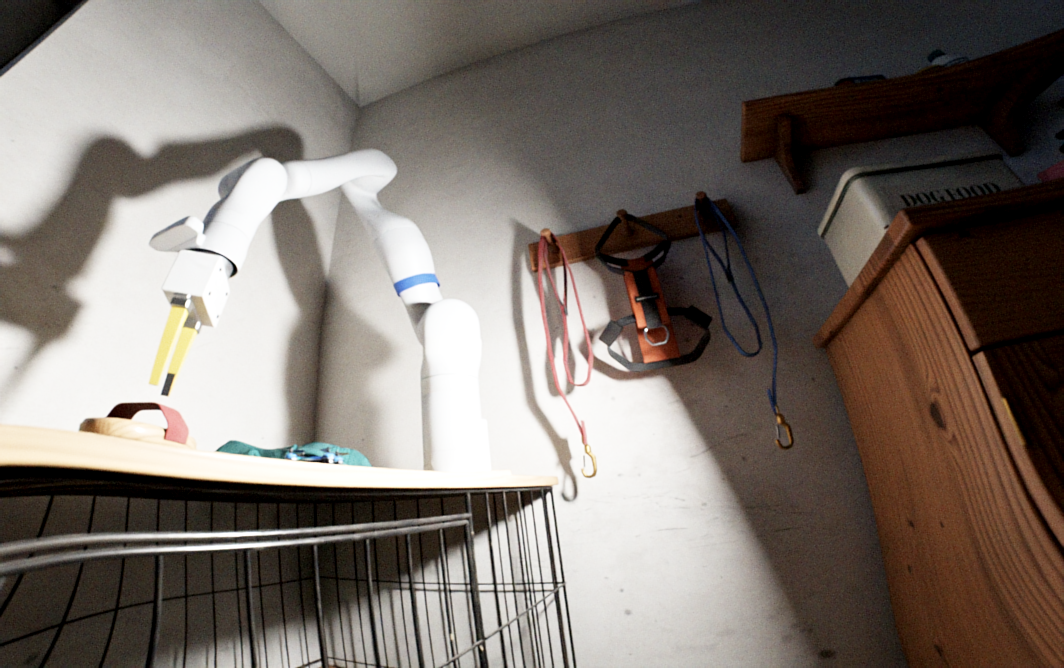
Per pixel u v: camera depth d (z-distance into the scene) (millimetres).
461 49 1341
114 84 630
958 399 327
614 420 786
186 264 431
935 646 394
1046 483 237
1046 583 249
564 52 1262
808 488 638
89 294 563
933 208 322
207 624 582
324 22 1145
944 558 365
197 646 551
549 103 1173
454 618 733
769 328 694
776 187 851
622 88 1108
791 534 620
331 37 1207
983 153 450
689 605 626
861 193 495
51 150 529
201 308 451
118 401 579
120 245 626
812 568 587
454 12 1191
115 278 611
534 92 1216
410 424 919
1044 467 241
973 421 306
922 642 420
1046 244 291
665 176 949
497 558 755
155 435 287
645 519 704
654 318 721
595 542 715
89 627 446
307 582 824
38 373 473
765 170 874
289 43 1153
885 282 427
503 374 893
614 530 713
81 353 536
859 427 593
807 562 594
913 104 698
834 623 539
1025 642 279
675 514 692
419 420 915
